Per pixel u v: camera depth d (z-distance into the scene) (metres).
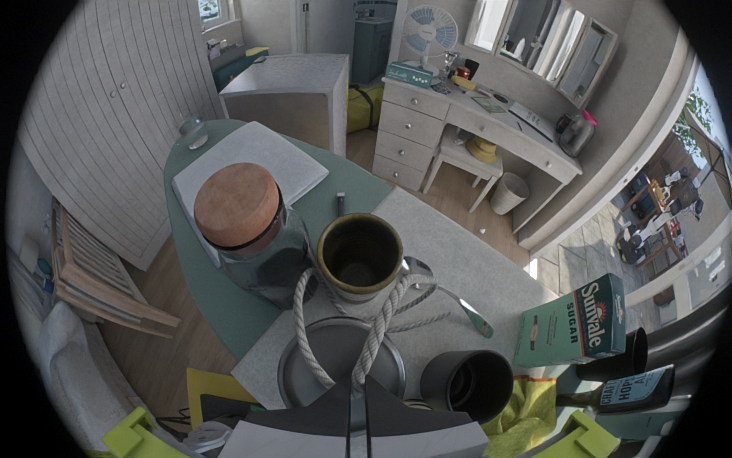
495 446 0.162
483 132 1.021
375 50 2.131
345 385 0.093
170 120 0.871
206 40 1.111
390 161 1.469
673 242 0.827
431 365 0.222
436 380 0.184
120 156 0.626
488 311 0.294
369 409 0.070
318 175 0.376
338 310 0.265
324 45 1.639
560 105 0.988
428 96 1.003
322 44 1.608
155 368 0.721
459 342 0.268
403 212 0.373
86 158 0.403
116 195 0.669
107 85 0.361
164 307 0.942
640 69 0.299
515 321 0.286
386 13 2.442
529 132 0.921
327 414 0.064
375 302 0.291
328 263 0.240
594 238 1.595
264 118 0.776
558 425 0.178
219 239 0.128
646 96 0.318
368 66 2.265
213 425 0.169
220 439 0.133
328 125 0.816
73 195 0.365
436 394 0.173
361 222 0.239
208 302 0.258
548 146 0.888
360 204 0.374
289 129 0.829
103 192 0.572
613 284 0.138
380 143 1.381
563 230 1.088
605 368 0.161
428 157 1.313
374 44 2.012
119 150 0.606
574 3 0.419
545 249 1.284
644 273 1.428
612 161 0.648
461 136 1.294
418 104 1.063
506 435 0.164
